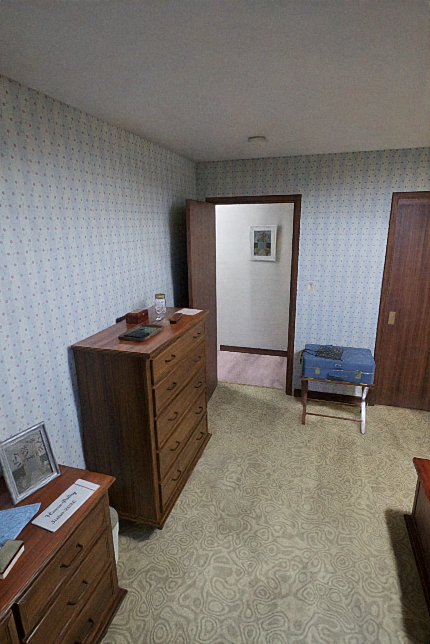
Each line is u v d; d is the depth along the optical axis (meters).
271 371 4.435
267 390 3.935
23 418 1.627
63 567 1.242
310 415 3.417
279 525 2.182
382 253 3.191
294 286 3.493
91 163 1.967
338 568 1.907
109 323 2.240
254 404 3.636
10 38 1.133
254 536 2.108
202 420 2.669
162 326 2.124
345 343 3.503
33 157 1.581
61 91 1.588
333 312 3.459
